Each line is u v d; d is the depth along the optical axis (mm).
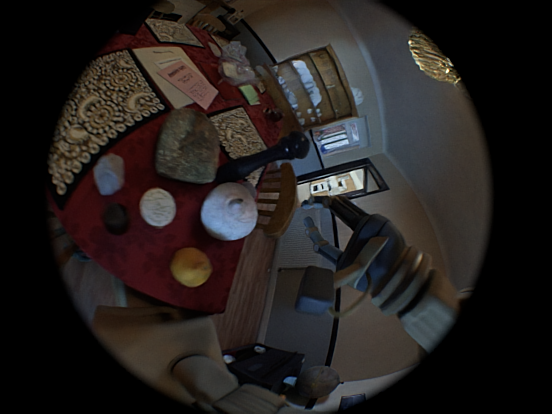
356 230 89
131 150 127
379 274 57
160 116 178
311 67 1279
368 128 1751
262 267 1553
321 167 2726
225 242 294
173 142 157
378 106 1399
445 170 435
